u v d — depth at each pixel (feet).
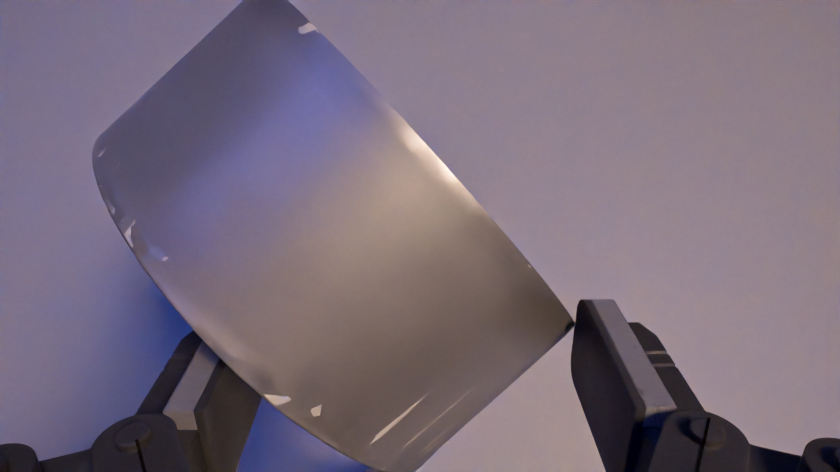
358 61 1.639
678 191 1.492
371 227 0.323
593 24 1.673
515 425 1.302
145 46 1.664
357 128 0.322
